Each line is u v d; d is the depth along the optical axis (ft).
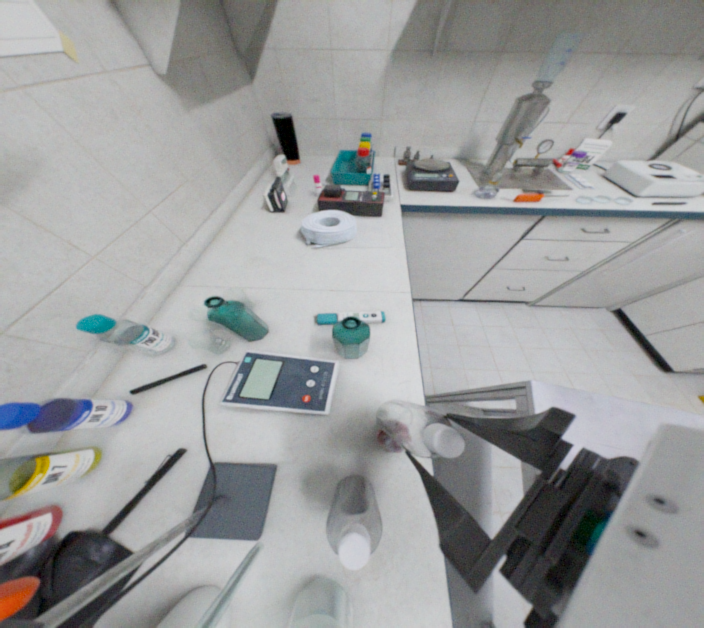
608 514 0.282
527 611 2.478
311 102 2.942
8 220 0.943
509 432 0.476
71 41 1.100
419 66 2.596
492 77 2.659
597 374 4.171
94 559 0.843
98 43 1.213
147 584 0.834
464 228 2.996
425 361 4.309
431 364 4.272
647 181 2.616
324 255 2.023
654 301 4.277
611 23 2.262
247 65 2.640
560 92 2.761
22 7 0.943
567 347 4.517
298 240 2.160
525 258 3.531
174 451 1.092
